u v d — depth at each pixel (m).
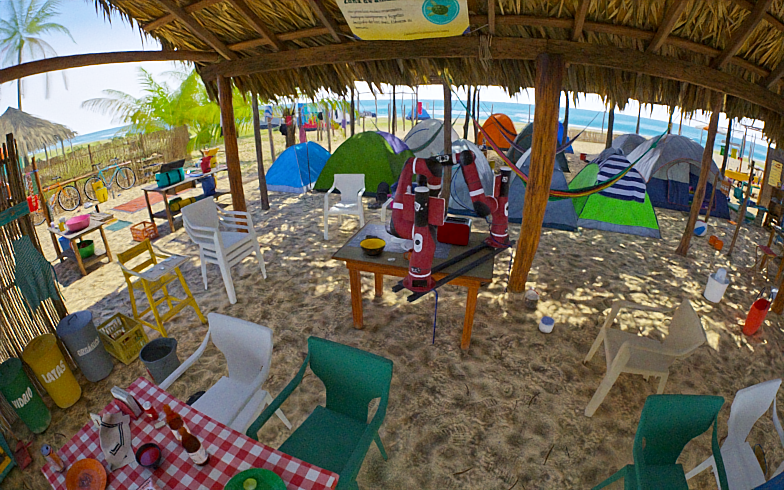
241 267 3.825
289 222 5.227
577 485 1.383
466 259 2.400
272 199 6.444
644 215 4.565
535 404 1.980
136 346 2.341
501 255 4.077
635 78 2.474
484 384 2.189
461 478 1.536
